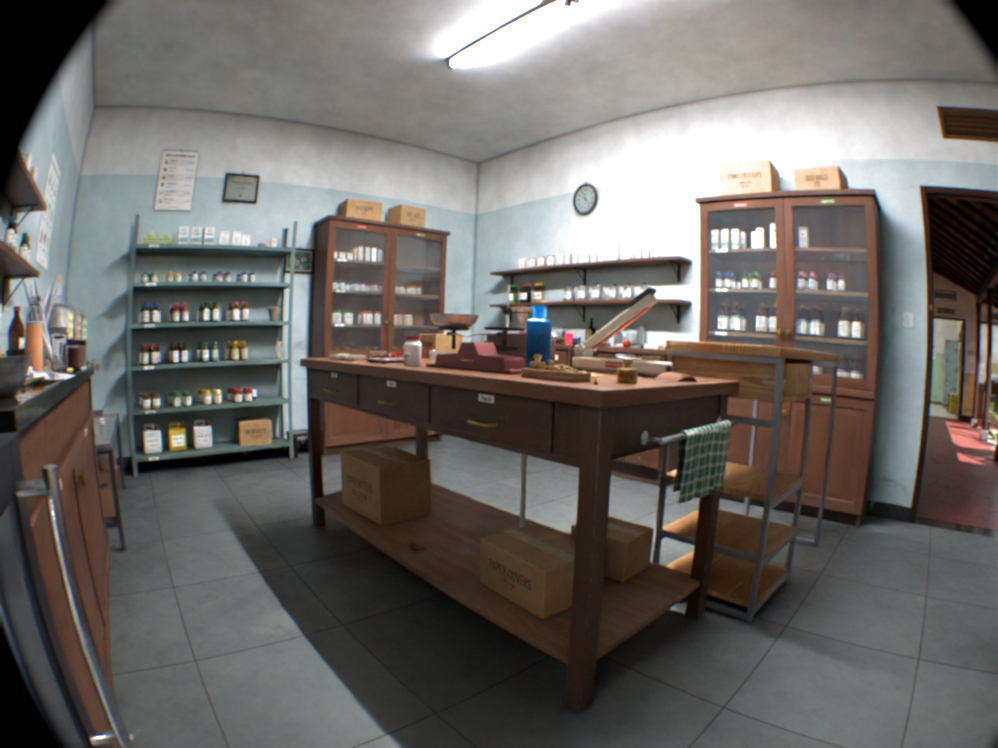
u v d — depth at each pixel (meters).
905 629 1.493
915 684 1.151
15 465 0.301
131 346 3.179
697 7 2.304
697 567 1.810
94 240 2.788
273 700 1.199
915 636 1.425
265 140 3.792
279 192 3.994
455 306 5.587
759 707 1.250
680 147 3.775
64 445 0.956
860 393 2.633
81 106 1.997
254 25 2.294
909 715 1.019
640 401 1.279
